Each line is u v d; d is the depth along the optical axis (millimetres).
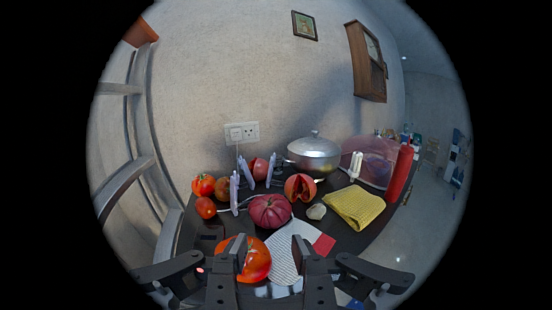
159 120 287
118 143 180
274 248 178
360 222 195
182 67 266
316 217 234
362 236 178
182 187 392
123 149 206
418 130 1788
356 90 567
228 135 393
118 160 189
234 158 452
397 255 412
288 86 445
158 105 269
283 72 418
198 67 295
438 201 544
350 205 263
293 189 298
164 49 189
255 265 112
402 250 422
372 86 475
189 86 306
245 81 381
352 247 161
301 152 353
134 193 267
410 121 2013
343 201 282
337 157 351
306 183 292
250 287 104
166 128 310
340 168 480
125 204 222
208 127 381
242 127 405
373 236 167
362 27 339
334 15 371
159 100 265
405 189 269
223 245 133
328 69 483
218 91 356
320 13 348
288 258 162
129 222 224
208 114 367
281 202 238
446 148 813
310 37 383
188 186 403
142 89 171
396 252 449
